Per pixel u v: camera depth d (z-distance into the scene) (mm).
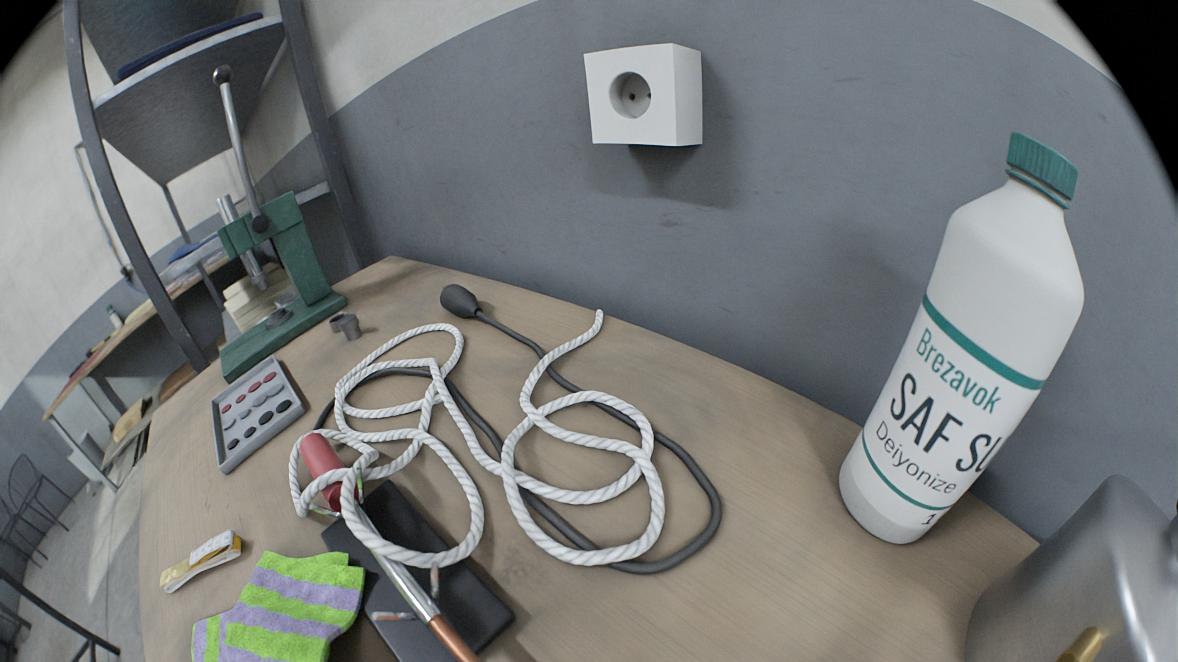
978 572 166
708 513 241
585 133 302
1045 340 73
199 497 311
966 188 118
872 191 174
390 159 540
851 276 226
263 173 1230
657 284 372
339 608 205
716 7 144
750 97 187
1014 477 179
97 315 1580
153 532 285
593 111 241
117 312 1732
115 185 290
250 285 1497
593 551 220
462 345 406
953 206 133
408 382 382
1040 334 73
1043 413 139
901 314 210
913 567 186
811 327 279
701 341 378
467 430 308
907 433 158
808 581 198
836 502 230
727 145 228
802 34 125
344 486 222
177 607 224
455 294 435
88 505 1673
